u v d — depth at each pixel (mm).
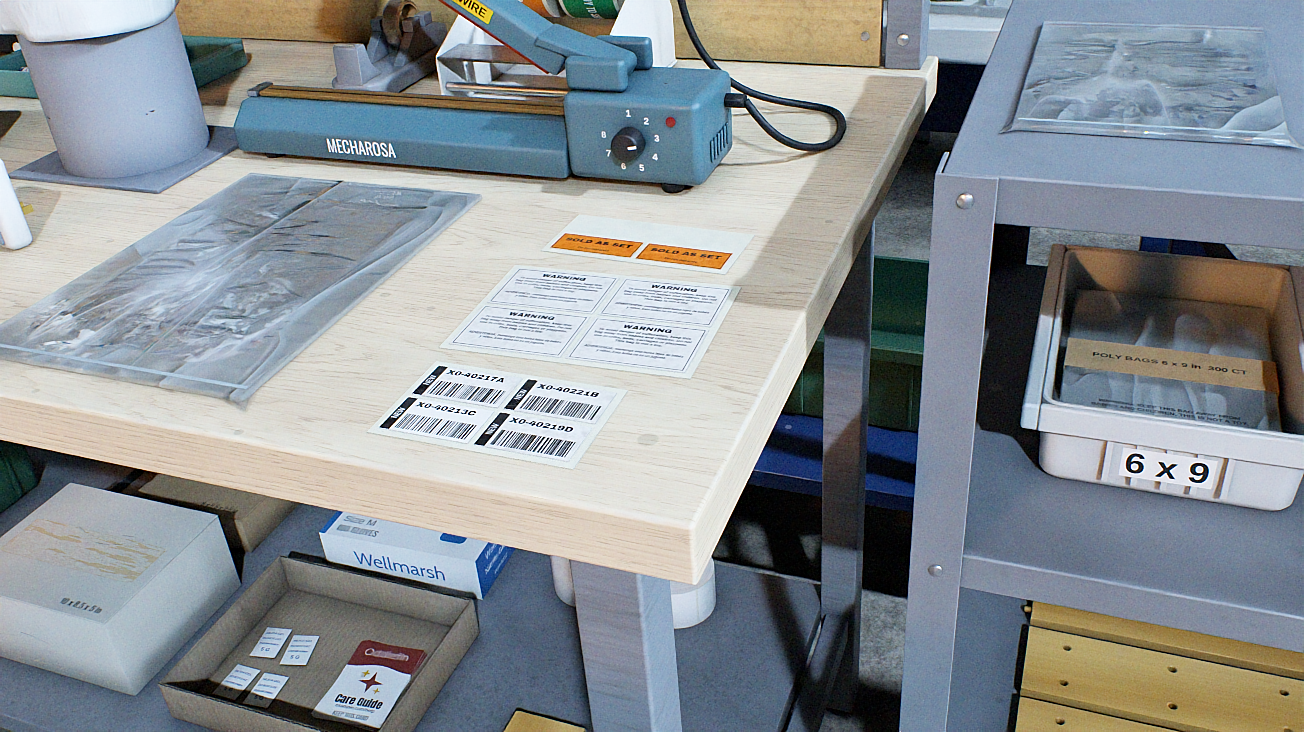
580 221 868
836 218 843
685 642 1443
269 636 1491
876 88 1082
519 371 690
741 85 1014
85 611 1384
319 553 1640
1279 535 783
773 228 836
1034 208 644
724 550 1884
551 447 618
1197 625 748
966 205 651
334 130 988
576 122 894
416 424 646
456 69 1093
